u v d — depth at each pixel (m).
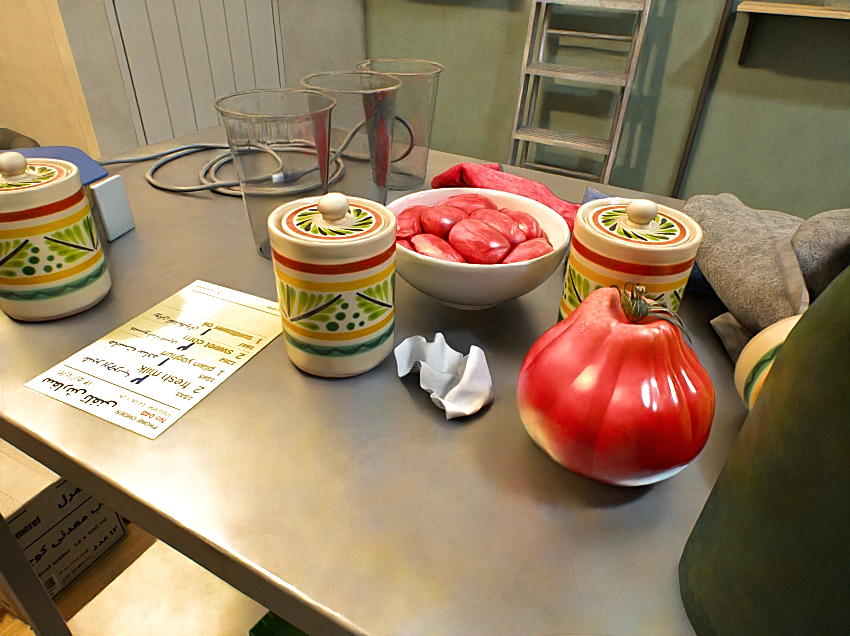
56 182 0.369
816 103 1.919
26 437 0.320
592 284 0.347
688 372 0.267
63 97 1.628
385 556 0.258
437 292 0.397
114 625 0.841
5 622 0.944
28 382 0.347
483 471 0.302
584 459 0.268
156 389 0.346
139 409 0.331
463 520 0.276
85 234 0.398
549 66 2.139
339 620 0.233
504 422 0.335
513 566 0.256
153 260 0.486
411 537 0.267
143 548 1.048
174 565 0.926
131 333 0.394
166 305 0.426
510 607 0.240
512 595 0.245
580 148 2.150
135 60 1.680
